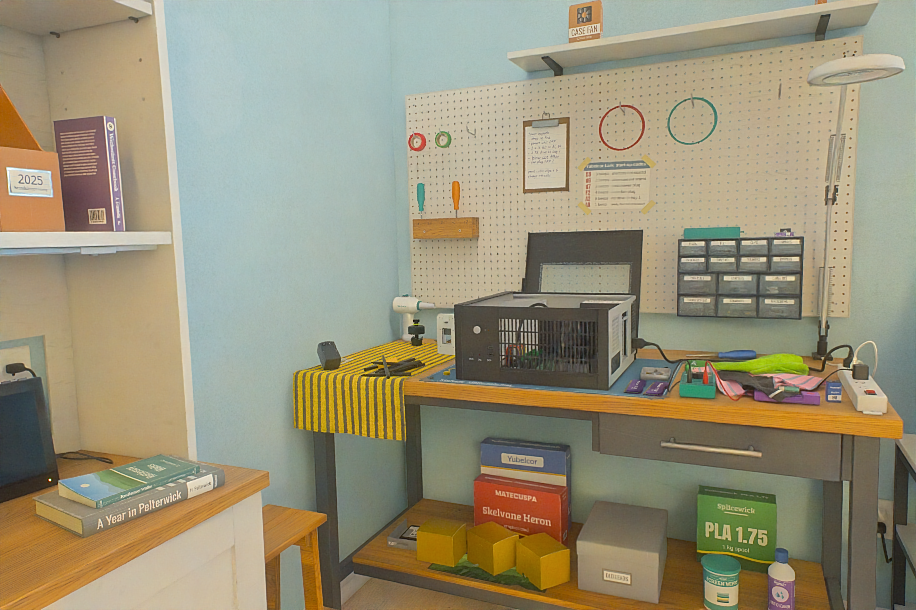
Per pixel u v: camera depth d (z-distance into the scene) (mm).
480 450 2269
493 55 2285
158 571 974
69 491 997
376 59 2355
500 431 2427
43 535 943
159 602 988
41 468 1113
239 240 1747
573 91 2165
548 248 2238
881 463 1949
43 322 1250
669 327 2145
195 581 1049
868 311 1920
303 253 1994
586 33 2018
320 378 1863
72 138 1074
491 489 2146
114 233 1065
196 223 1613
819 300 1899
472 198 2348
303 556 1699
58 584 822
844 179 1888
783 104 1928
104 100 1195
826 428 1366
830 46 1869
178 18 1556
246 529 1139
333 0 2113
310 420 1889
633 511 2026
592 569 1837
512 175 2279
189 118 1588
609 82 2116
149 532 941
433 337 2498
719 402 1471
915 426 1905
